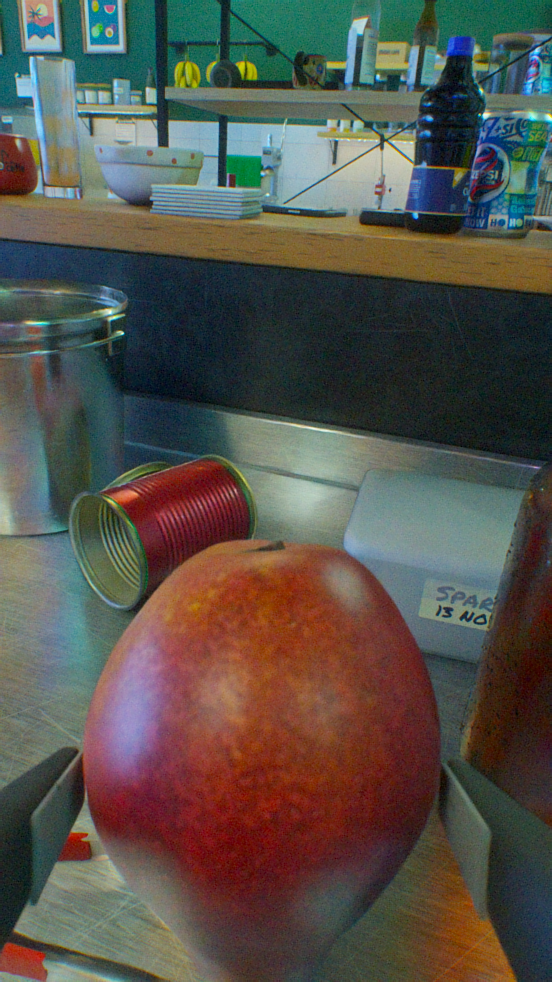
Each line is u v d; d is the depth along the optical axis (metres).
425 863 0.297
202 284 0.649
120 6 3.926
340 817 0.088
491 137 0.592
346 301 0.607
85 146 4.382
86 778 0.104
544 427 0.594
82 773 0.115
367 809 0.090
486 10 3.343
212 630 0.097
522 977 0.080
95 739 0.102
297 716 0.089
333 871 0.089
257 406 0.685
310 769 0.087
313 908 0.091
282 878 0.087
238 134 4.016
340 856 0.089
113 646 0.420
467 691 0.401
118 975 0.231
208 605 0.100
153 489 0.446
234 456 0.692
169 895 0.092
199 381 0.697
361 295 0.600
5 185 0.854
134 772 0.092
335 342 0.627
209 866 0.087
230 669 0.092
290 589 0.100
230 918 0.091
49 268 0.701
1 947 0.083
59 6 4.049
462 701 0.393
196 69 3.778
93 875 0.283
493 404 0.601
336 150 3.847
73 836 0.275
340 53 3.647
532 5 3.271
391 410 0.637
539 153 0.602
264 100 1.622
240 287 0.637
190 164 0.770
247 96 1.632
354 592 0.105
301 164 3.965
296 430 0.654
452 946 0.265
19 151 0.855
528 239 0.626
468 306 0.572
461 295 0.570
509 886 0.085
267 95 1.615
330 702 0.091
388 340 0.609
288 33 3.692
